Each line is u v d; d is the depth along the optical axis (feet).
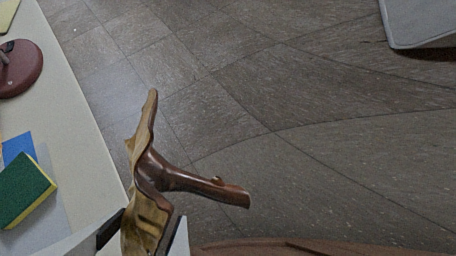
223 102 2.617
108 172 0.793
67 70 1.129
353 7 2.590
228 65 2.806
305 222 1.894
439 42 2.114
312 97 2.269
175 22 3.613
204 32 3.239
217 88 2.743
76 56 4.309
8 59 1.261
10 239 0.814
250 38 2.835
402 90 2.139
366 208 1.865
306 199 1.947
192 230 2.131
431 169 1.901
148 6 4.084
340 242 1.654
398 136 2.007
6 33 1.517
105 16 4.483
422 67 2.189
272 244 1.654
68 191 0.825
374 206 1.863
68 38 4.646
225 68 2.809
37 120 1.061
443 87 2.100
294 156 2.091
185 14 3.584
